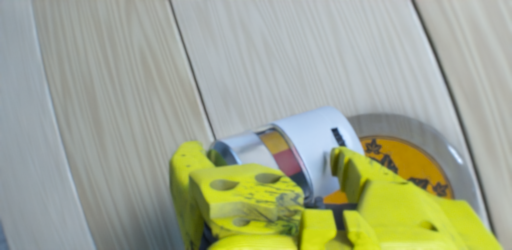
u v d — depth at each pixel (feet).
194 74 1.073
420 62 0.850
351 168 0.466
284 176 0.298
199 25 1.058
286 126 0.543
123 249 1.205
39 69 1.327
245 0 1.004
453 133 0.828
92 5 1.212
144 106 1.141
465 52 0.810
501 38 0.776
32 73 1.345
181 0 1.077
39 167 1.350
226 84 1.035
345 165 0.484
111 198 1.211
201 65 1.061
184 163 0.434
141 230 1.170
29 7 1.348
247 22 1.005
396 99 0.875
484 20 0.789
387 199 0.271
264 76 0.994
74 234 1.294
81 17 1.234
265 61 0.991
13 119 1.406
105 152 1.210
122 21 1.163
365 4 0.890
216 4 1.036
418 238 0.226
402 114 0.871
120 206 1.198
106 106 1.200
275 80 0.983
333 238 0.226
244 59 1.012
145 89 1.137
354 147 0.597
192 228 0.328
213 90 1.050
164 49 1.106
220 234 0.253
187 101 1.084
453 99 0.830
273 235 0.228
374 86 0.892
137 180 1.165
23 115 1.377
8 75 1.411
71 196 1.286
